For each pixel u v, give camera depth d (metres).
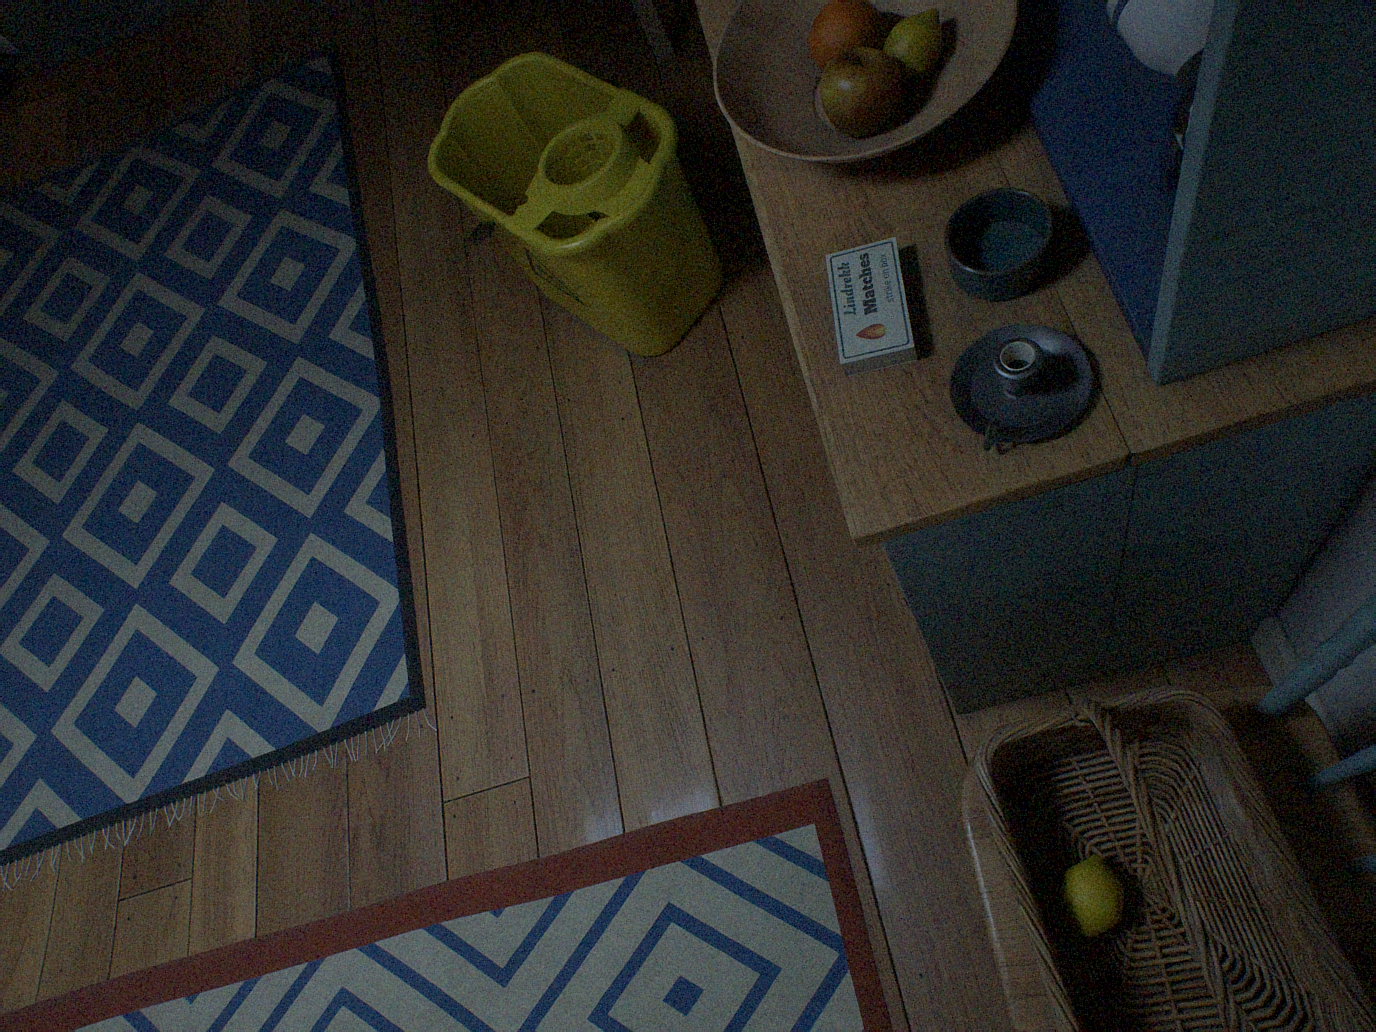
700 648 1.812
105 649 2.260
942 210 0.947
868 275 0.918
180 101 2.970
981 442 0.848
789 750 1.692
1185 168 0.609
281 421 2.356
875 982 1.518
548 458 2.082
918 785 1.606
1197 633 1.441
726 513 1.899
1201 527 1.048
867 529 0.851
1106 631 1.341
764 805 1.666
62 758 2.179
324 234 2.556
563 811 1.781
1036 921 0.973
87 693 2.227
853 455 0.881
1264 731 1.086
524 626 1.948
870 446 0.879
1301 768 1.064
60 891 2.058
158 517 2.364
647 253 1.820
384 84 2.712
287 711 2.044
